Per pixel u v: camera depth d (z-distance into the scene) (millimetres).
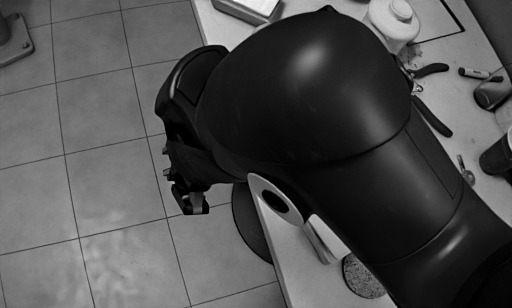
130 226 1321
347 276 629
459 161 756
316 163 194
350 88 180
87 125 1418
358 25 192
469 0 958
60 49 1509
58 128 1393
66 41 1527
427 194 204
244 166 243
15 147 1334
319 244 623
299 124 185
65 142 1379
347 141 187
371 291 626
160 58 1575
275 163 207
